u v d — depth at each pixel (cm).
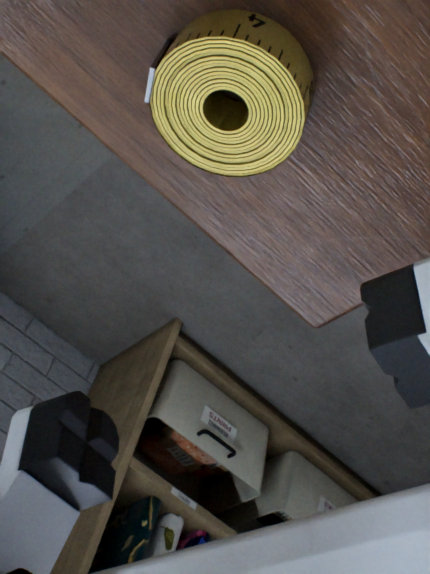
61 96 24.8
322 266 26.8
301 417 224.0
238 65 20.9
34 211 196.2
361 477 235.6
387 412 214.1
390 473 231.1
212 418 205.0
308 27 21.4
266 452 226.6
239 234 26.7
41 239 202.0
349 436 224.5
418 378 13.5
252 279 193.9
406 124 22.6
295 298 28.0
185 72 21.4
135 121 24.7
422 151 23.1
